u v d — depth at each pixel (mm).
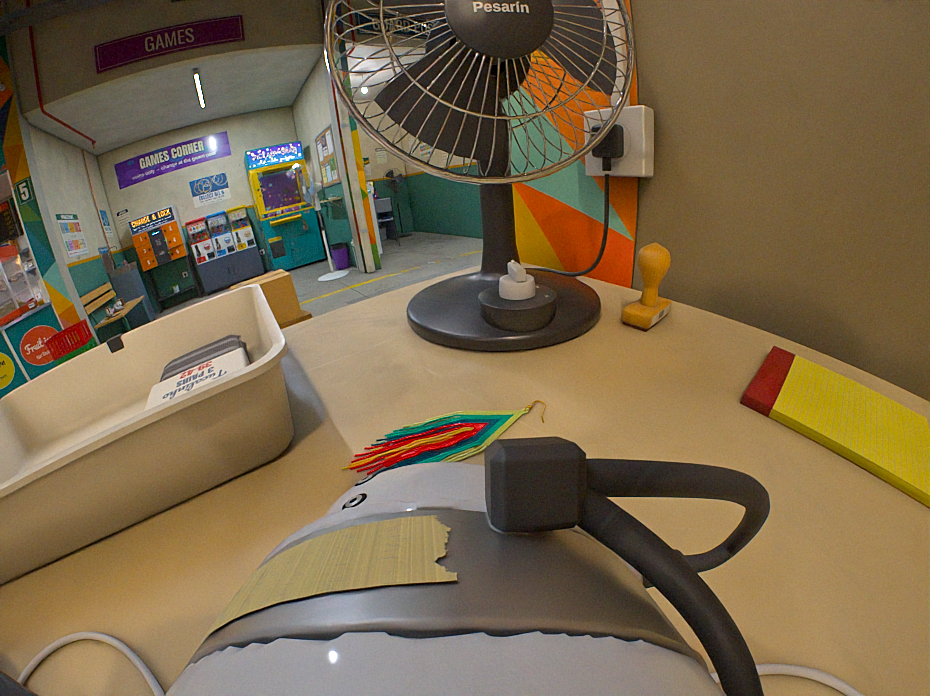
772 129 199
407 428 205
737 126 226
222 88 2822
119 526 132
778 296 262
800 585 81
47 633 70
